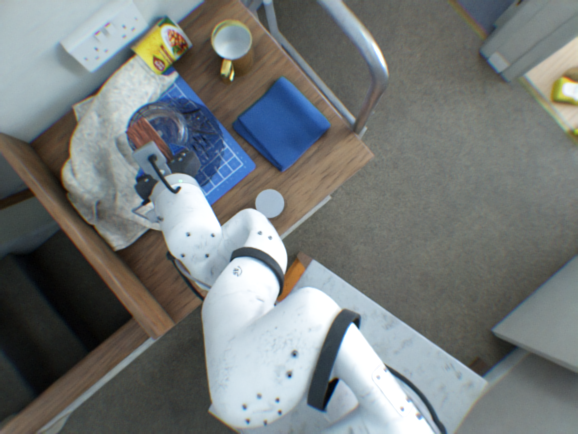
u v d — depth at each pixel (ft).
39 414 2.882
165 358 5.854
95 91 2.991
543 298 5.562
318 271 2.895
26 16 2.115
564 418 4.317
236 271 1.600
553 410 4.510
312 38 6.118
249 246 1.690
